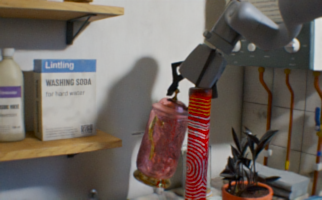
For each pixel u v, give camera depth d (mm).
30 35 888
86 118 878
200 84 885
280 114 1252
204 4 1237
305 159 1165
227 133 1375
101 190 1066
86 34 986
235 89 1376
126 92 1086
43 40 912
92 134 893
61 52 947
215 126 1331
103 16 862
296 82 1188
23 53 882
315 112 1061
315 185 1100
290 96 1212
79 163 1014
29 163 921
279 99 1254
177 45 1184
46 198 959
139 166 925
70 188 1002
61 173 982
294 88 1197
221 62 869
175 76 923
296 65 937
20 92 780
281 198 1012
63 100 833
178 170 1244
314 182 1101
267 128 1269
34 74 835
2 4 656
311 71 1134
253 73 1353
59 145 777
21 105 786
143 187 1161
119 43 1053
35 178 934
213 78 874
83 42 983
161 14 1132
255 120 1354
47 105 807
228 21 801
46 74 798
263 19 779
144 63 1114
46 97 804
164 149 898
